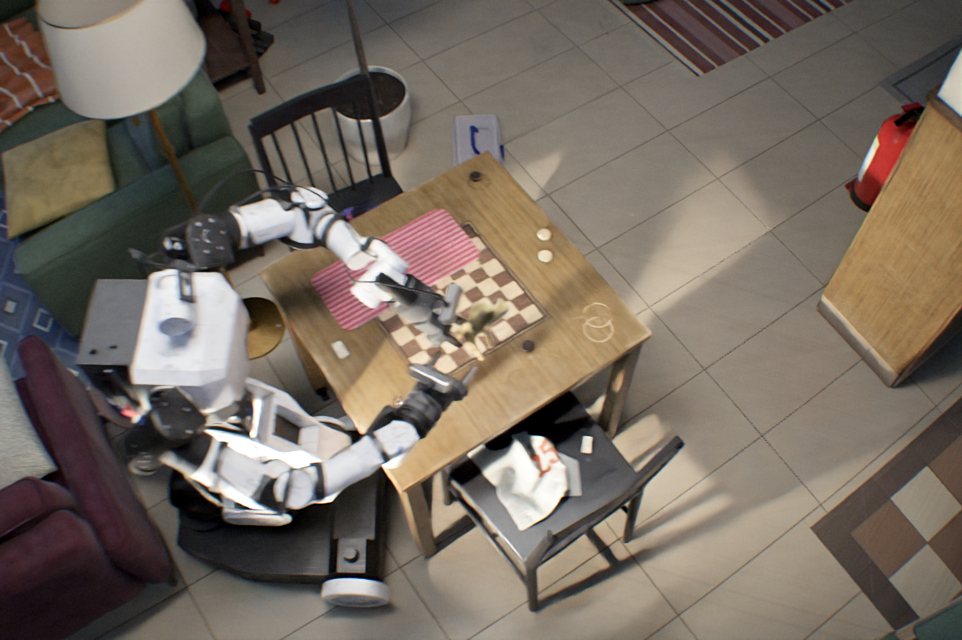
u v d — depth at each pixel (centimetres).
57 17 190.6
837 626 257.4
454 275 237.5
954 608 184.9
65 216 280.0
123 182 293.6
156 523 278.0
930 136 225.6
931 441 288.4
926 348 271.0
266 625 261.3
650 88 373.3
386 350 226.3
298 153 356.8
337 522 258.9
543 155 354.1
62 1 189.8
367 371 223.3
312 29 395.7
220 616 262.5
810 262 327.0
